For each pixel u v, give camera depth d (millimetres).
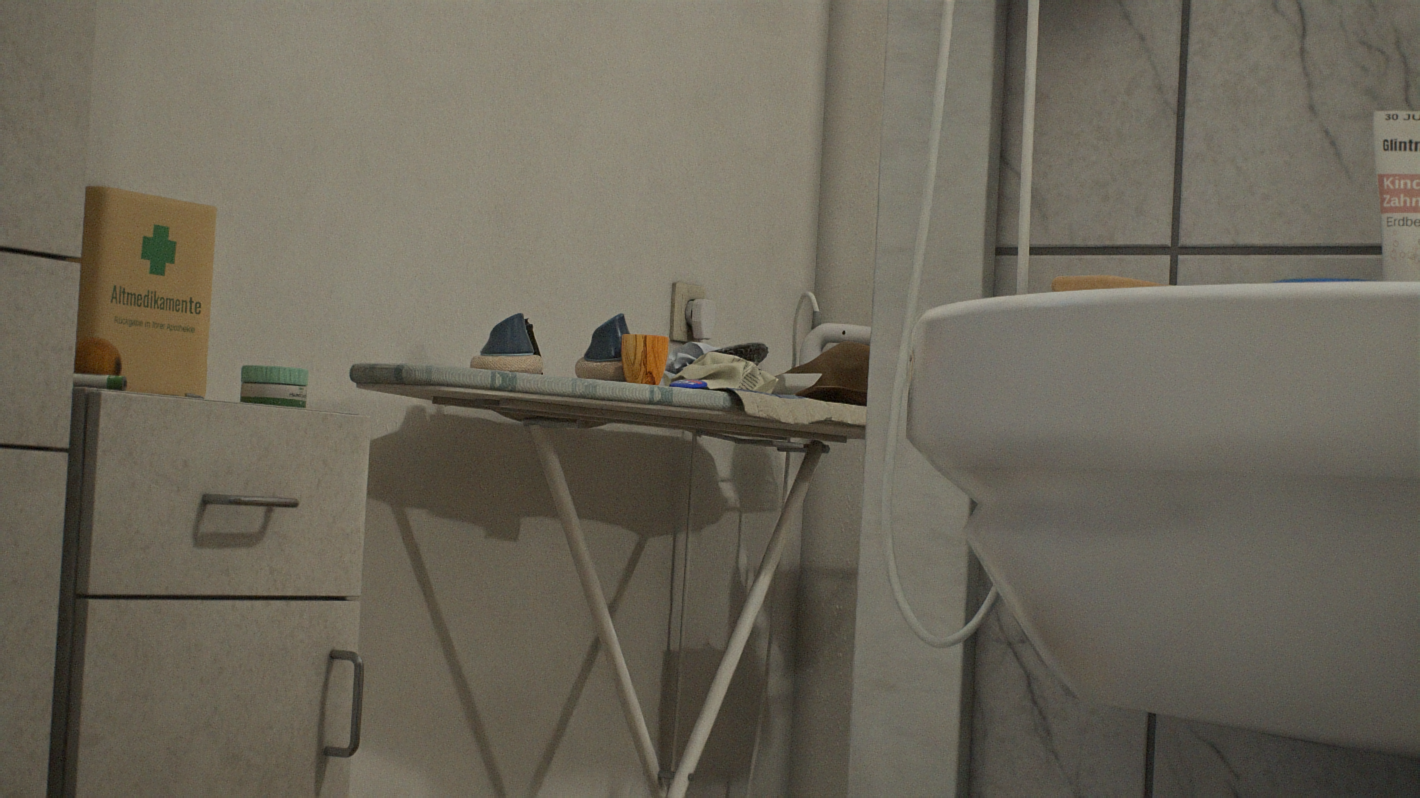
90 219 2830
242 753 2713
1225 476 941
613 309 3851
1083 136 1416
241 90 3184
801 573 4311
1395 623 926
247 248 3199
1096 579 1011
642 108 3901
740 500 4156
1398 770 1314
